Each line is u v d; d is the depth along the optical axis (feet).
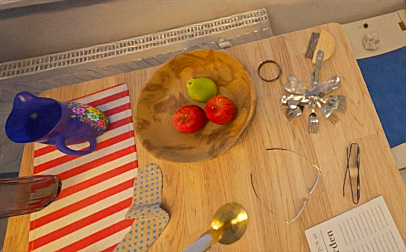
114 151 1.788
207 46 2.565
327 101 1.856
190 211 1.637
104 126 1.775
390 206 1.628
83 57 2.330
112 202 1.661
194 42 2.452
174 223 1.613
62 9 2.023
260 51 2.100
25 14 1.996
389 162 1.735
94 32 2.333
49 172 1.746
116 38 2.481
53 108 1.672
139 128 1.593
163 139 1.683
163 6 2.243
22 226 1.638
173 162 1.493
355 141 1.796
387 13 3.561
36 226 1.625
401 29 3.268
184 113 1.679
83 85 2.004
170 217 1.627
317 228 1.566
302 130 1.834
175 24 2.513
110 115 1.892
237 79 1.890
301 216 1.614
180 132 1.772
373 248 1.521
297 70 2.025
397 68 2.893
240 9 2.575
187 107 1.679
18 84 2.372
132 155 1.774
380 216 1.586
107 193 1.683
